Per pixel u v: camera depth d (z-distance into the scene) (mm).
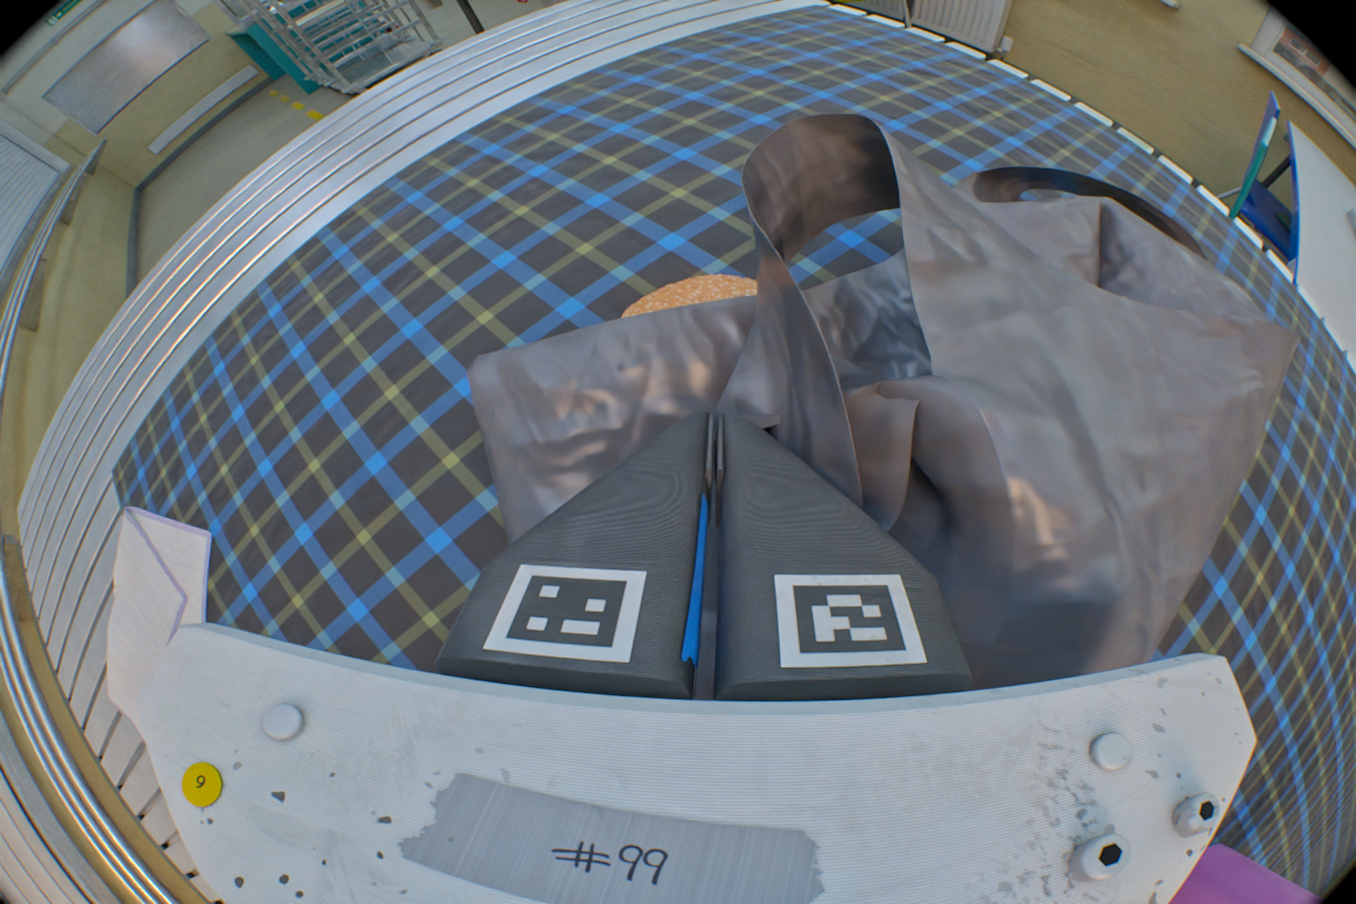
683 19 285
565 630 64
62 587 270
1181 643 154
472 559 209
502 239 241
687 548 82
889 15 1173
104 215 1536
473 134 270
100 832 234
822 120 114
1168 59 504
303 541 223
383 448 225
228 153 1837
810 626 64
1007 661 85
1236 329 86
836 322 180
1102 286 148
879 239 213
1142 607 81
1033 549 79
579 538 82
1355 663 102
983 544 87
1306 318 159
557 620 66
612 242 230
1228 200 846
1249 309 107
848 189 140
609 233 232
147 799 213
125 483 262
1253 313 106
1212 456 92
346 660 52
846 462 105
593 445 176
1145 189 197
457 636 64
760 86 247
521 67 290
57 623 263
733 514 90
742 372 143
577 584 72
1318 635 125
